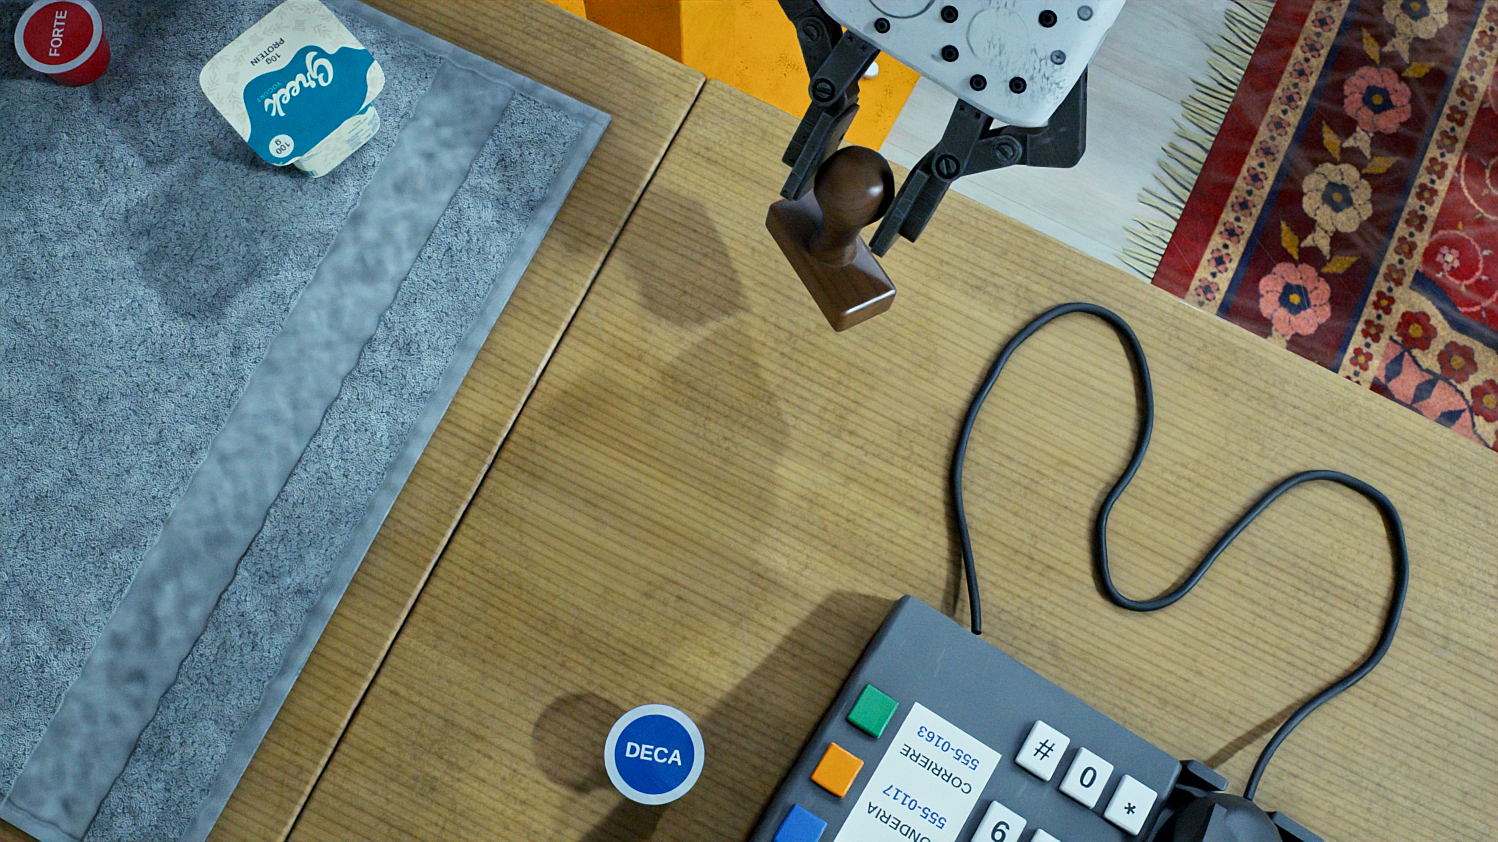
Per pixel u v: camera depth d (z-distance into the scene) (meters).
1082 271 0.708
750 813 0.645
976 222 0.711
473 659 0.653
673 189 0.707
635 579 0.665
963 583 0.672
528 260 0.692
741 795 0.646
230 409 0.668
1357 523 0.687
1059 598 0.672
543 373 0.685
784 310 0.696
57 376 0.668
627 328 0.691
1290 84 1.726
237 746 0.636
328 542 0.657
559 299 0.692
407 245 0.690
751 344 0.692
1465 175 1.712
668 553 0.668
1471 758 0.665
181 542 0.654
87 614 0.644
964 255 0.707
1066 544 0.678
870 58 0.592
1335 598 0.678
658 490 0.674
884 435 0.685
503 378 0.682
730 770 0.648
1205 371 0.700
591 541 0.668
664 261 0.699
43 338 0.671
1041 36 0.536
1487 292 1.680
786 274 0.700
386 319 0.681
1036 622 0.669
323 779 0.639
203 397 0.669
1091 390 0.695
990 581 0.672
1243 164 1.700
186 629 0.646
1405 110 1.726
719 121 0.716
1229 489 0.687
